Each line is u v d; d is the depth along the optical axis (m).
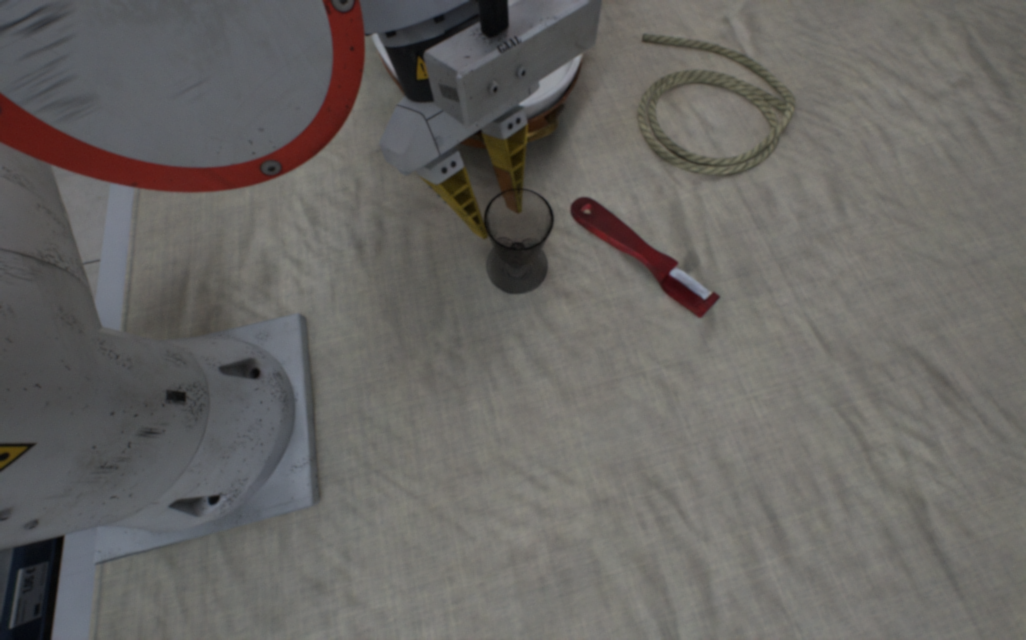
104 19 0.067
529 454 0.309
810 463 0.304
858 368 0.329
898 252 0.366
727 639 0.267
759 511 0.293
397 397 0.326
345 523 0.294
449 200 0.265
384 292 0.359
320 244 0.377
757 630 0.268
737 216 0.382
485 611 0.274
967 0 0.485
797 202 0.387
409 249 0.374
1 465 0.143
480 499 0.298
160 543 0.278
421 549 0.287
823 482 0.299
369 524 0.294
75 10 0.064
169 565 0.286
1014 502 0.293
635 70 0.451
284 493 0.288
